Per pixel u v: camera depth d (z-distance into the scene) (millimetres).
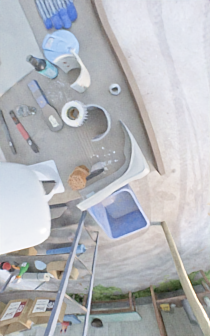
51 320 520
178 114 1119
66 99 417
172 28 865
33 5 318
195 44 891
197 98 1053
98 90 404
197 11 826
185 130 1161
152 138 397
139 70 1018
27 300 712
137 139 450
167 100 1087
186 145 1206
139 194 1402
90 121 438
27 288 2579
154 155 415
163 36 892
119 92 403
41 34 341
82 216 1392
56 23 314
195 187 1345
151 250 1696
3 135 467
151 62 985
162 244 1649
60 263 956
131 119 429
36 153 485
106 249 1718
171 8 825
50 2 303
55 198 546
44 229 88
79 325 2210
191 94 1048
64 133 455
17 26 330
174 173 1306
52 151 479
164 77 1021
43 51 361
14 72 378
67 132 454
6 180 80
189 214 1466
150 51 950
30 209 82
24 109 361
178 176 1314
